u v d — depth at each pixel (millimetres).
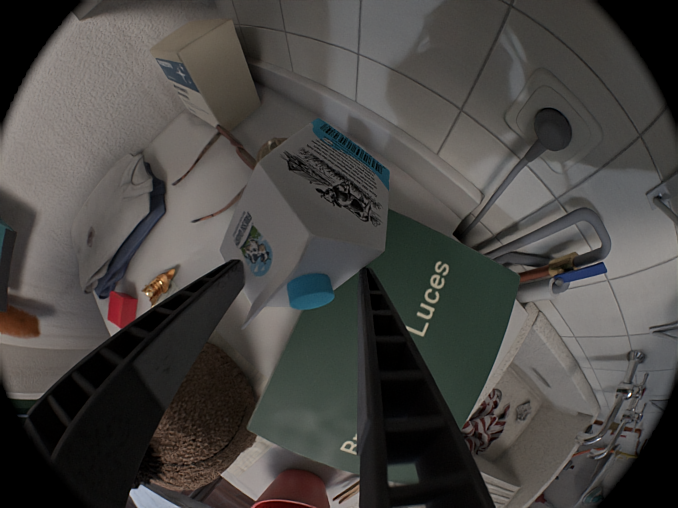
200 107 334
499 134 197
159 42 207
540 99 119
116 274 308
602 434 92
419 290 209
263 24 261
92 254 273
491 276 210
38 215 178
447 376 190
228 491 891
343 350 198
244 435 210
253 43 325
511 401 548
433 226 338
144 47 206
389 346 57
